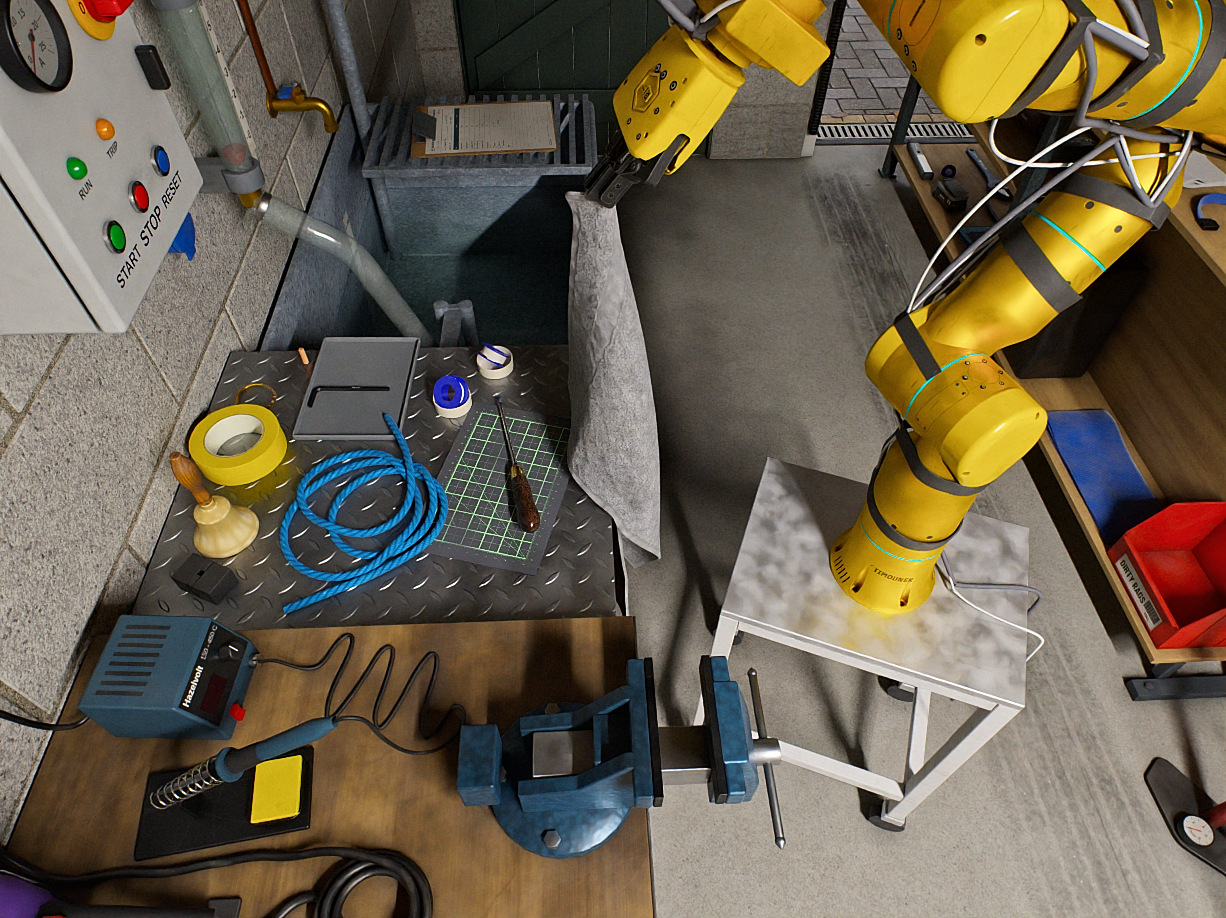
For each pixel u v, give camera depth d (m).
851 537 1.179
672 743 0.741
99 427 0.917
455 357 1.250
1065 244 0.846
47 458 0.827
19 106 0.597
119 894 0.722
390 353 1.249
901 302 2.670
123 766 0.794
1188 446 1.909
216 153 1.235
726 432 2.287
